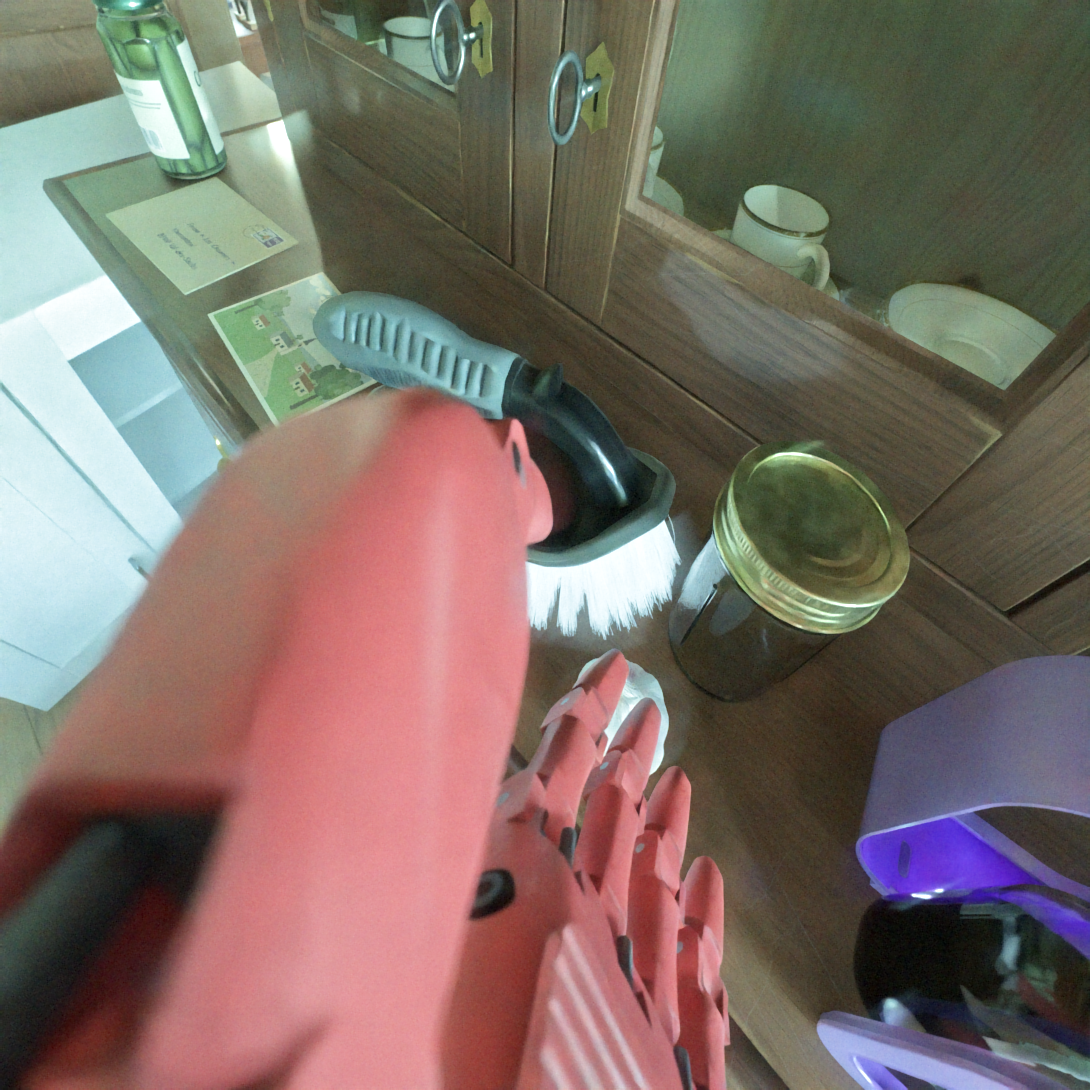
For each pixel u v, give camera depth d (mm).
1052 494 209
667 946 101
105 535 1006
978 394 213
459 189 385
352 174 489
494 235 382
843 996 188
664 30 232
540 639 257
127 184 475
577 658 252
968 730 164
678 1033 89
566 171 306
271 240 438
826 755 236
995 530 231
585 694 126
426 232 446
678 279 286
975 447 221
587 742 113
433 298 412
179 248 421
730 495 181
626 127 264
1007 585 239
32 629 982
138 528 1070
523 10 274
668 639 262
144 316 377
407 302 214
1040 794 132
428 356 207
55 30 1132
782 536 173
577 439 203
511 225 365
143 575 1100
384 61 383
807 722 244
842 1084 175
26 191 773
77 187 465
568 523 225
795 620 171
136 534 1096
